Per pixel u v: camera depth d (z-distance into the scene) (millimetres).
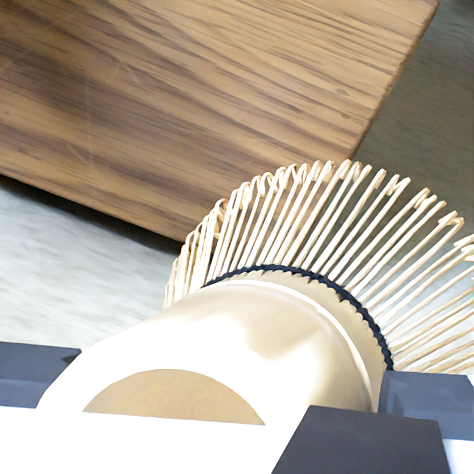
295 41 428
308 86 439
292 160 461
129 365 112
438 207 204
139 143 464
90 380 113
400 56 427
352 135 450
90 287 483
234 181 470
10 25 437
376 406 148
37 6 431
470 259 209
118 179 477
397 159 642
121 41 436
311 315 137
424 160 652
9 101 459
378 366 153
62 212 510
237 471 78
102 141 466
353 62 430
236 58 435
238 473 78
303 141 455
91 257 496
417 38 422
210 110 451
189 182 473
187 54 436
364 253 173
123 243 510
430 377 135
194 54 436
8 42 442
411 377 134
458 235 611
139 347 112
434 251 190
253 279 154
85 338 462
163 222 488
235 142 459
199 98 448
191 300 136
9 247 483
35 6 431
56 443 80
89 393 113
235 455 81
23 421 84
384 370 156
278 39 428
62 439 81
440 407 124
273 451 82
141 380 134
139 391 136
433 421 91
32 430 82
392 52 426
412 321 546
